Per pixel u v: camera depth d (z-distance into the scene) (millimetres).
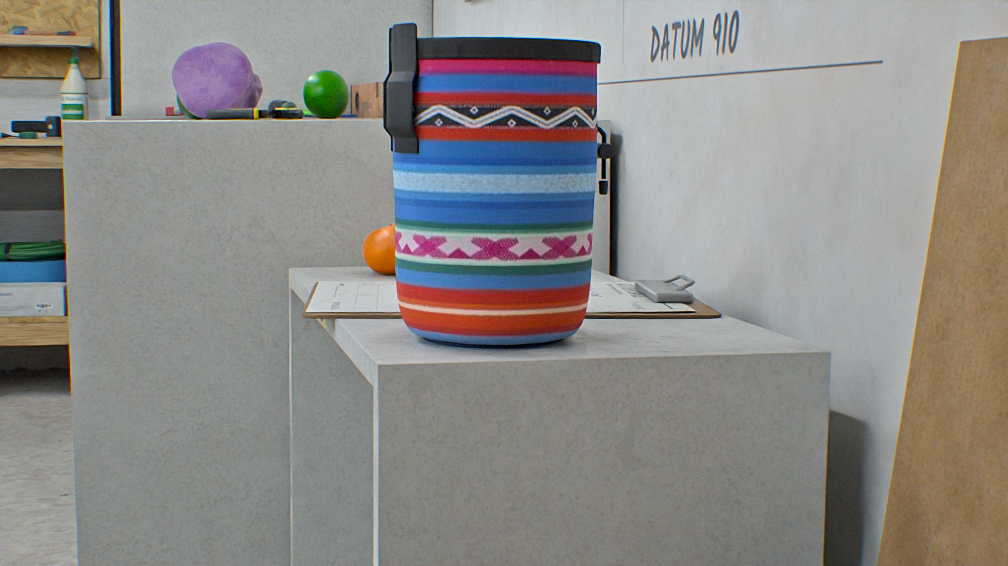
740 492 967
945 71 909
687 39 1366
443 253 948
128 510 1504
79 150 1456
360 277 1395
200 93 1743
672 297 1188
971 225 802
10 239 4993
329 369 1482
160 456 1505
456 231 943
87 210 1464
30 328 4527
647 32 1486
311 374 1479
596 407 937
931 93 926
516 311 948
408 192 966
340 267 1487
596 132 986
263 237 1504
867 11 1011
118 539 1505
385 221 1529
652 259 1481
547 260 951
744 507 969
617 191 1595
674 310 1137
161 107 2634
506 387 922
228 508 1526
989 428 762
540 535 938
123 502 1502
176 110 2117
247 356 1513
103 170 1463
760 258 1205
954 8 897
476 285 943
